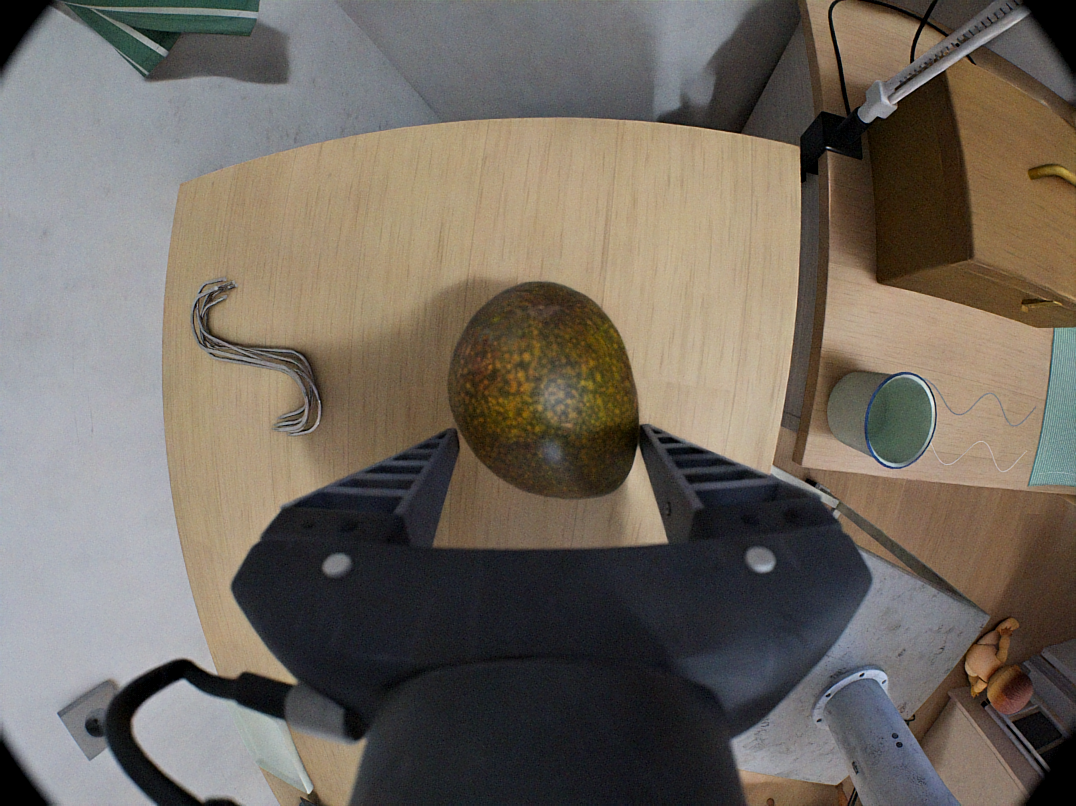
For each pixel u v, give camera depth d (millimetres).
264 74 366
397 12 467
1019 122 143
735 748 431
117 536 288
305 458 306
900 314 325
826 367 351
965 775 644
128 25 148
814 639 52
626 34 505
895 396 317
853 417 301
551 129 236
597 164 234
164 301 330
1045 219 153
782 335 225
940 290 279
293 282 289
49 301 199
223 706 408
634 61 577
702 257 229
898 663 368
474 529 282
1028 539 851
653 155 226
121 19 133
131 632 287
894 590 363
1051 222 151
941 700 988
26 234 159
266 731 401
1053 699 585
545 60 608
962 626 341
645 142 225
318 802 422
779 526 84
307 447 304
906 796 188
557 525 269
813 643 52
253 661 375
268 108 397
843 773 400
